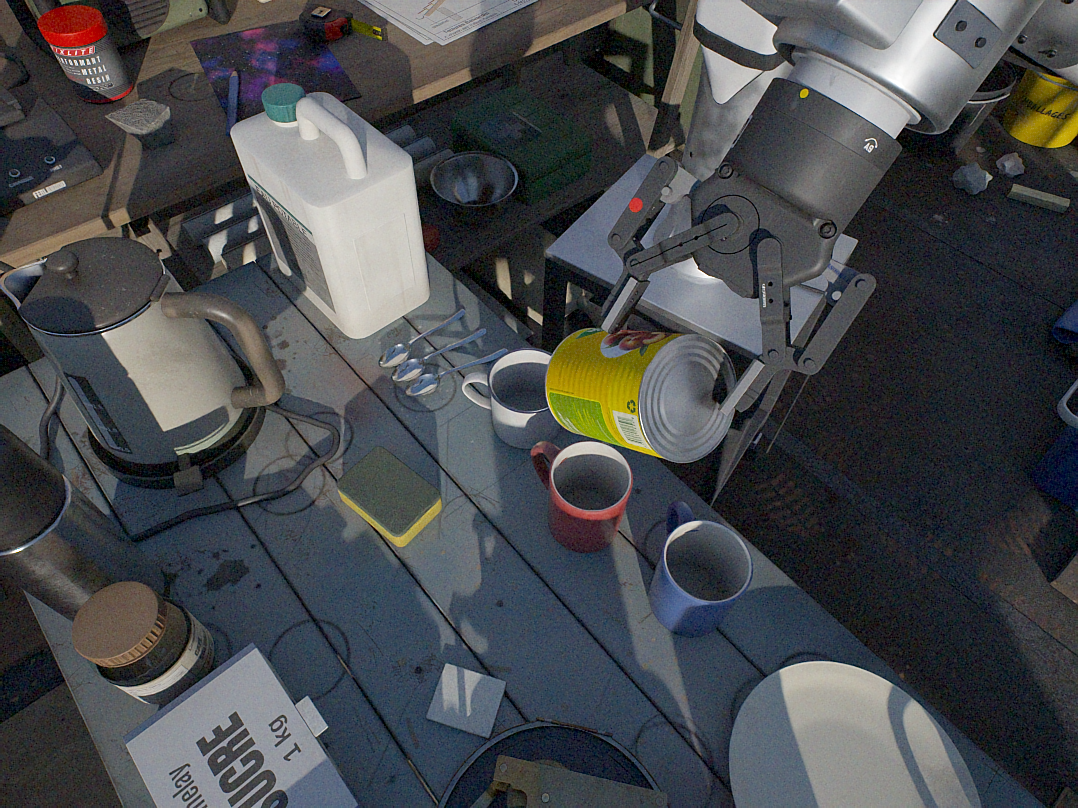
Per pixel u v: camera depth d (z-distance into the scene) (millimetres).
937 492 1631
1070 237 2159
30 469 498
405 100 1042
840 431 1724
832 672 645
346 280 806
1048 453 1656
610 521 671
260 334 680
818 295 1074
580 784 546
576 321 1919
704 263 401
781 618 691
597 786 545
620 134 1898
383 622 679
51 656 1376
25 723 1298
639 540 735
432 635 673
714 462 1234
